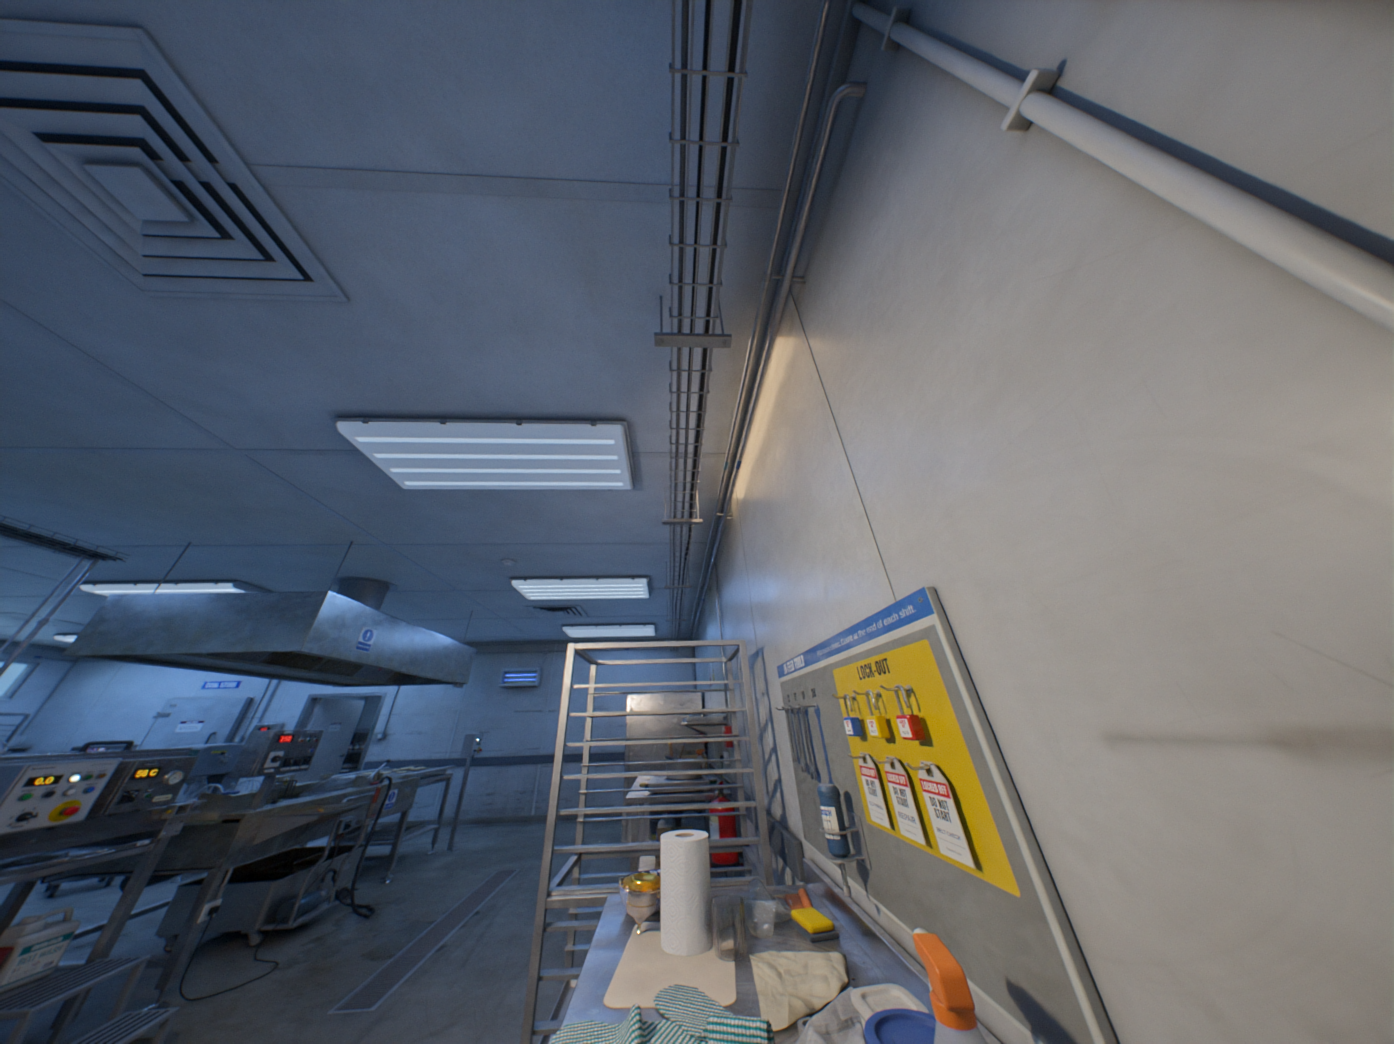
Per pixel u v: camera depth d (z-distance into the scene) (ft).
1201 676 1.026
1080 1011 1.287
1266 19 0.900
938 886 1.964
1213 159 0.990
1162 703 1.108
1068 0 1.335
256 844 7.738
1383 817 0.767
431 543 10.196
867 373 2.693
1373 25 0.765
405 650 11.360
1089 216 1.279
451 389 5.627
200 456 6.793
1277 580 0.896
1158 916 1.124
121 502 8.022
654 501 8.615
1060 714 1.397
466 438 6.222
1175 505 1.073
